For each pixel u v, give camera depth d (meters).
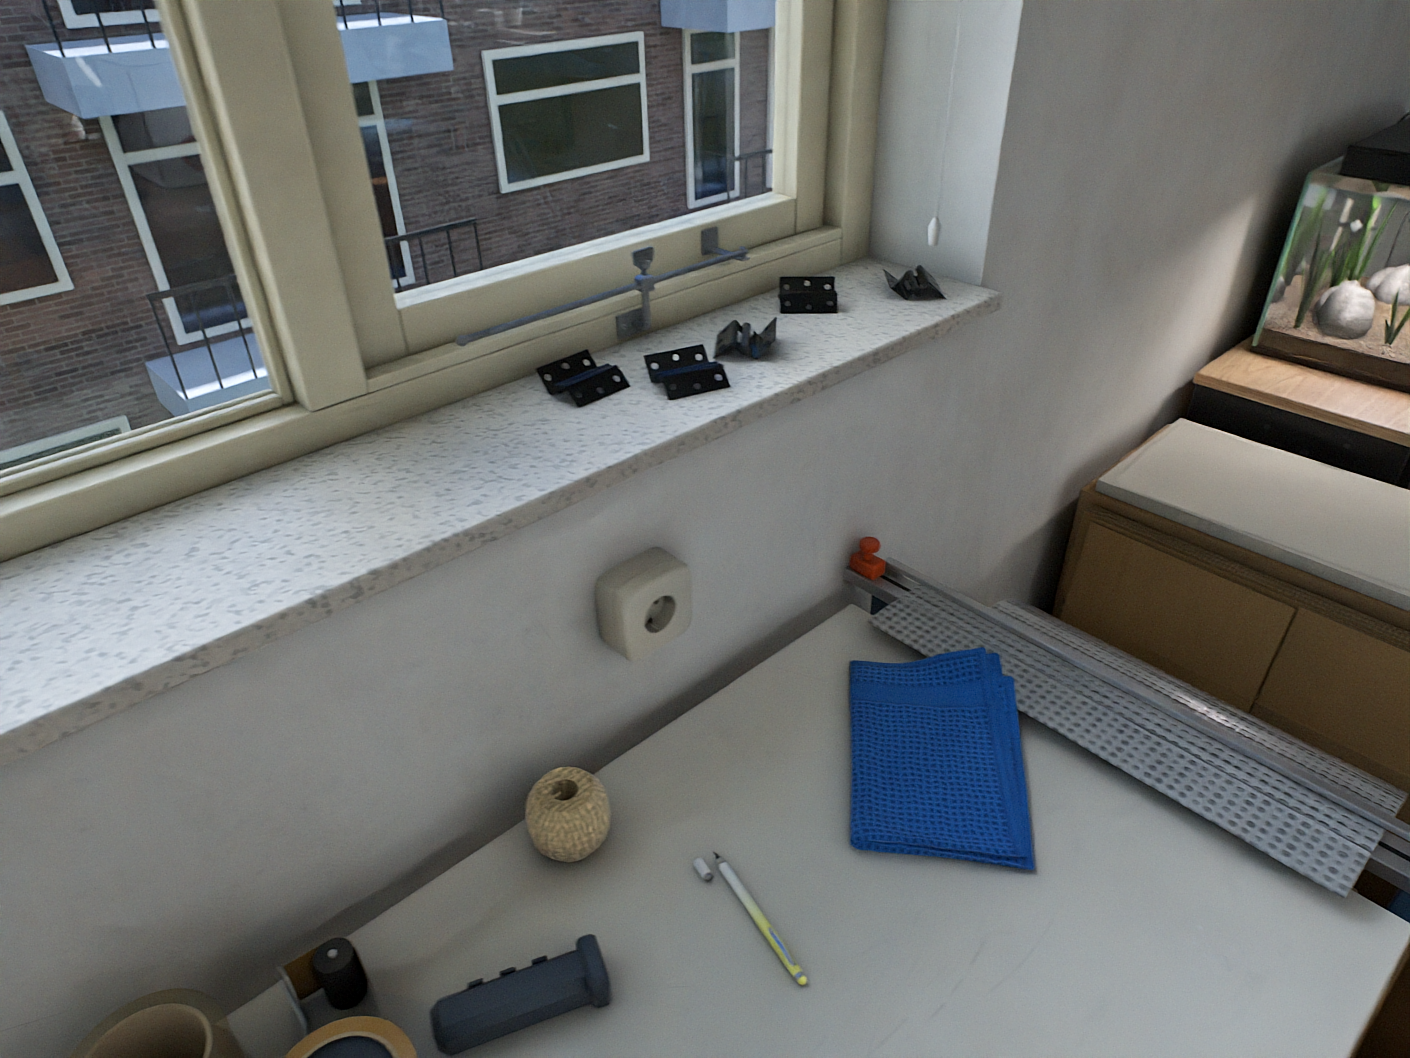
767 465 0.985
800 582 1.123
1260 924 0.777
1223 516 1.405
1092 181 1.208
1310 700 1.307
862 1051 0.699
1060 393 1.402
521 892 0.818
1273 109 1.512
